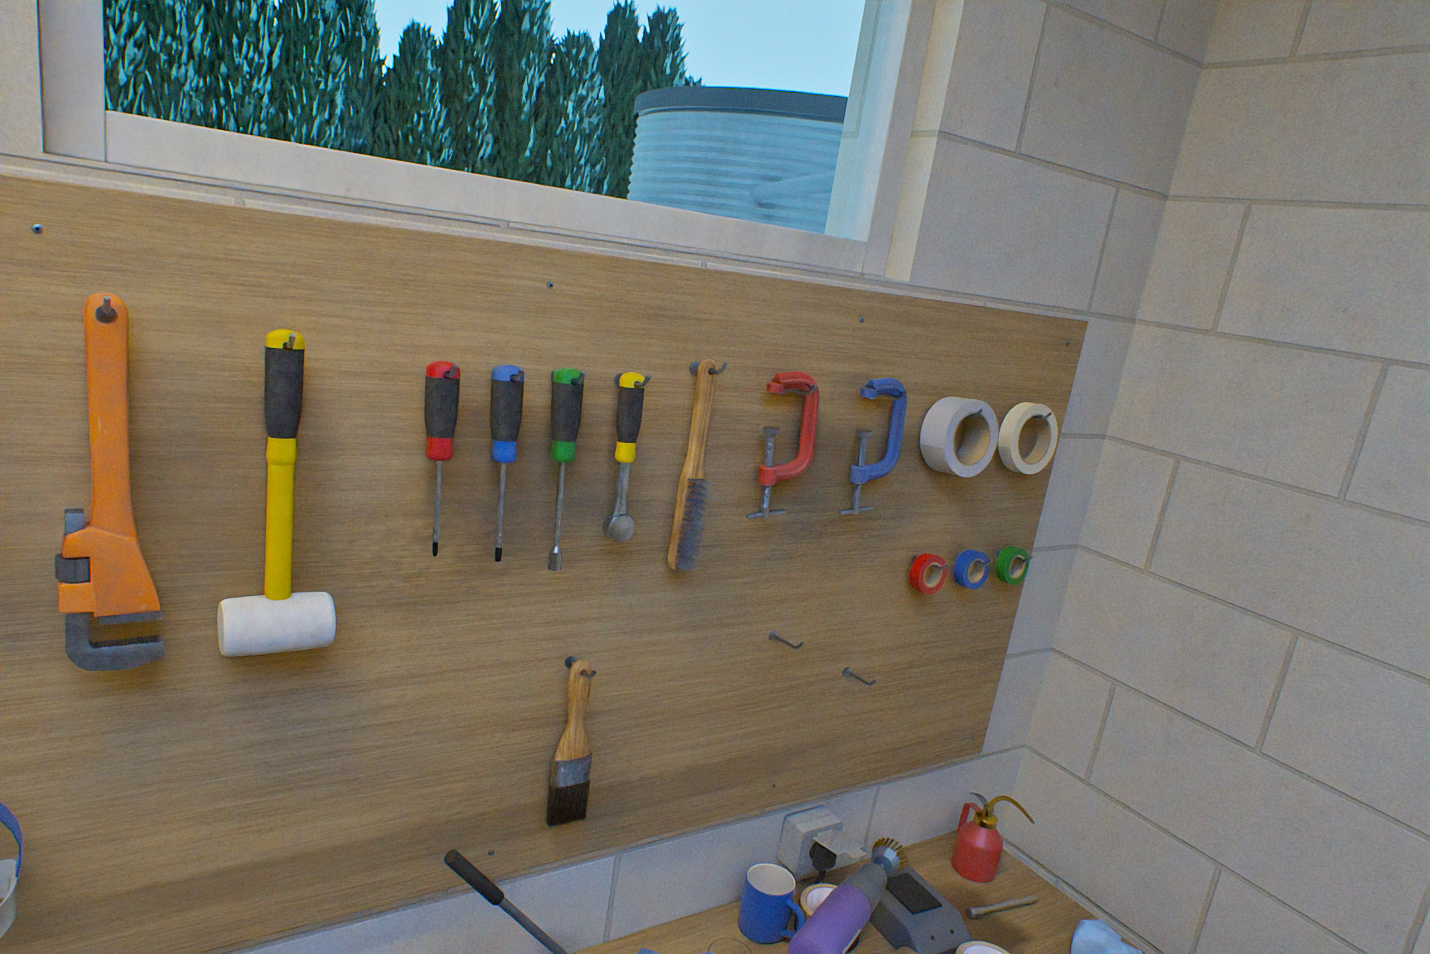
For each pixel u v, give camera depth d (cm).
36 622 85.3
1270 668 147.9
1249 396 149.6
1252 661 150.2
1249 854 151.3
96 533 81.1
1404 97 131.9
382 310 93.8
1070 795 178.1
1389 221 133.6
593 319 106.6
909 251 133.4
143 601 84.5
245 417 89.8
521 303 101.4
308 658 100.1
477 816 117.9
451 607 107.5
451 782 114.4
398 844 112.9
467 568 107.2
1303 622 143.9
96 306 77.6
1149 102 150.3
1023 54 132.7
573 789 119.3
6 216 75.8
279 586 91.6
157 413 85.7
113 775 92.8
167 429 86.5
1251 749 150.6
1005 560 155.3
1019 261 144.7
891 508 142.3
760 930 142.2
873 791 164.0
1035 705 184.2
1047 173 142.4
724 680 134.0
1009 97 133.7
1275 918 148.3
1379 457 135.1
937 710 163.6
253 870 103.8
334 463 95.6
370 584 101.5
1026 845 186.5
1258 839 150.1
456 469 103.0
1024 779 186.6
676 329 112.9
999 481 154.4
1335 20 138.7
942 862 170.4
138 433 85.3
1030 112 136.8
